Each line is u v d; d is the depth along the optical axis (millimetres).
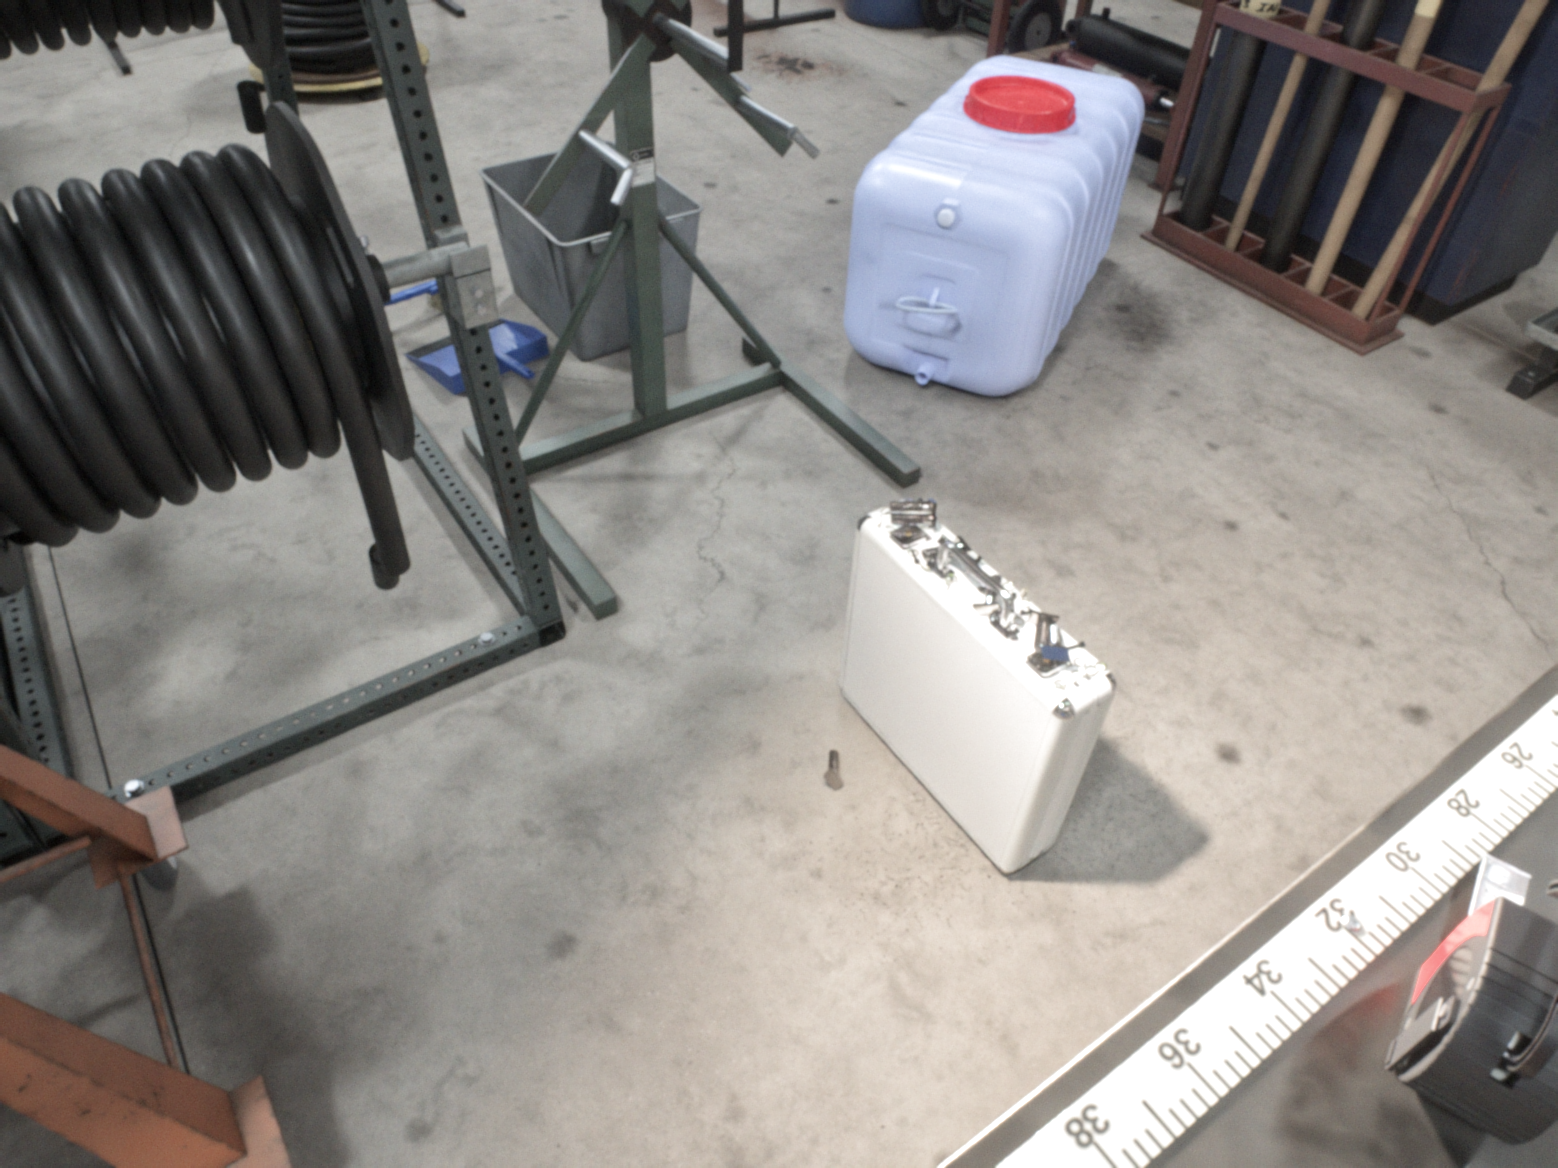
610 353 2339
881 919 1387
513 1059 1241
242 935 1339
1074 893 1423
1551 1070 338
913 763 1526
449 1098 1206
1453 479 2120
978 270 2031
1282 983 420
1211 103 2594
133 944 1323
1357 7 2206
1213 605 1833
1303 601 1848
